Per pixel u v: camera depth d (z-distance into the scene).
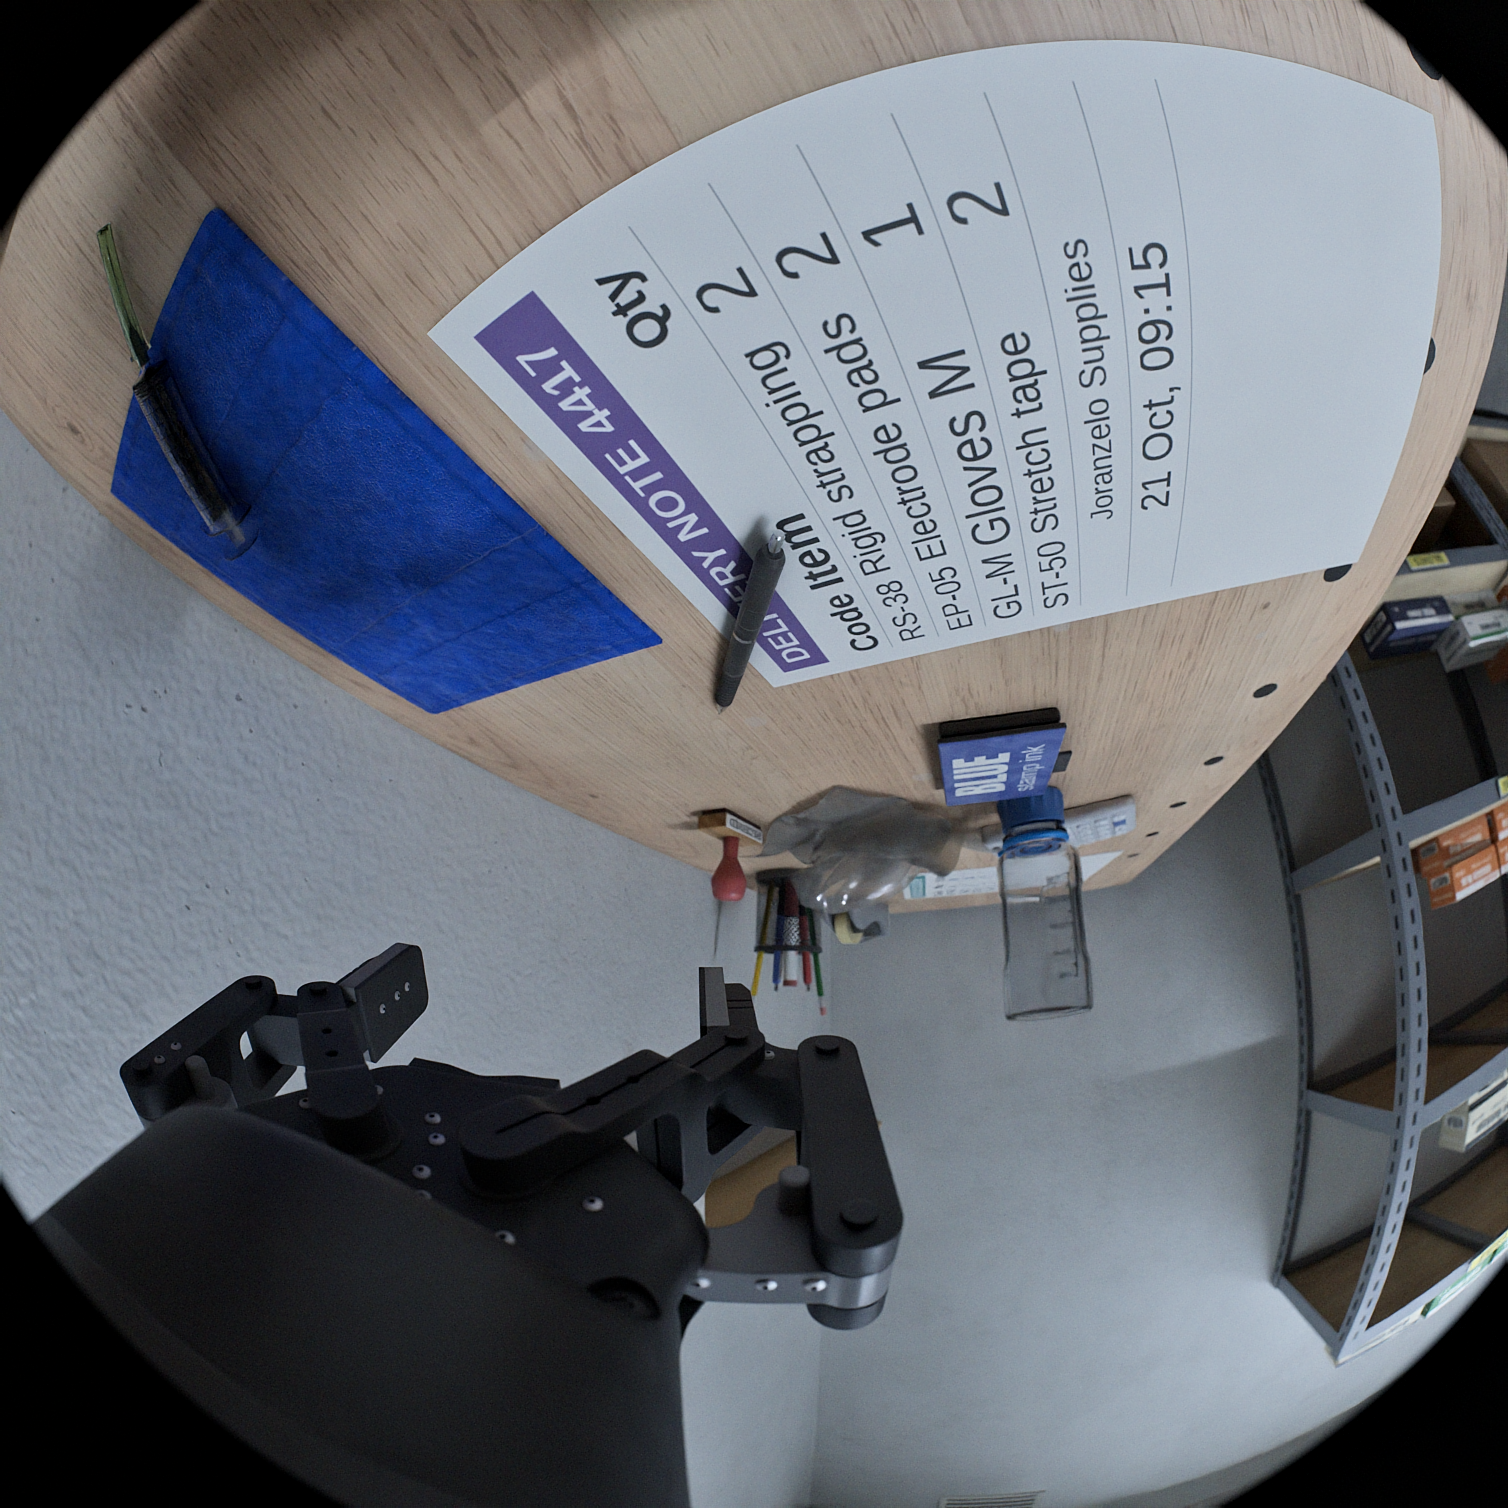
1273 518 0.151
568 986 0.429
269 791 0.229
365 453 0.139
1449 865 0.419
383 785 0.308
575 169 0.078
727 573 0.202
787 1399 0.469
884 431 0.146
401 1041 0.268
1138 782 0.400
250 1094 0.062
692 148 0.077
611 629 0.231
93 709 0.126
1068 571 0.192
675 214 0.091
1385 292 0.060
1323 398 0.102
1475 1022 0.336
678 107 0.068
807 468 0.159
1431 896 0.450
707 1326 0.411
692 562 0.197
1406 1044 0.308
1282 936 0.731
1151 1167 0.641
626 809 0.462
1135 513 0.163
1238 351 0.101
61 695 0.106
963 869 0.668
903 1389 0.522
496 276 0.099
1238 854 0.843
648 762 0.367
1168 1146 0.648
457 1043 0.308
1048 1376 0.439
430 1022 0.294
